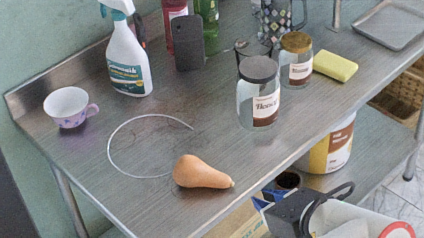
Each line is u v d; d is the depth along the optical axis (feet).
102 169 3.993
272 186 6.239
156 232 3.609
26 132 4.275
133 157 4.071
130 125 4.304
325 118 4.329
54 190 5.140
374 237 2.355
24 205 2.120
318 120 4.314
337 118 4.336
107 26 4.663
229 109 4.413
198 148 4.126
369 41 5.021
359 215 2.510
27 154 4.689
